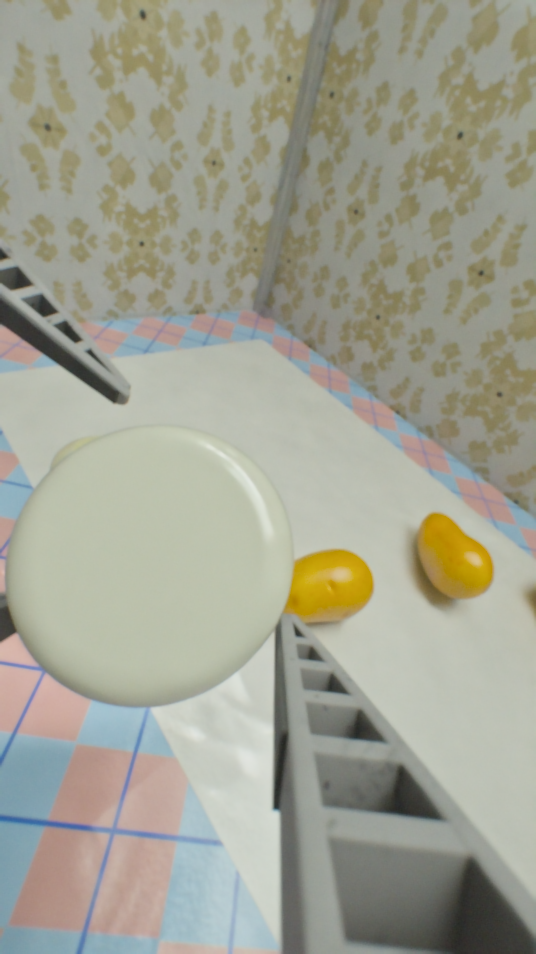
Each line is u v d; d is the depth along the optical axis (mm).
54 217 456
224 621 76
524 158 399
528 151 395
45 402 423
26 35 353
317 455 483
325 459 481
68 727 232
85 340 114
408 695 299
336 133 537
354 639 320
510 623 374
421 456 545
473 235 455
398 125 476
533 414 470
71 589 73
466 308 487
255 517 83
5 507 323
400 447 547
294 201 624
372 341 602
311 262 639
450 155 446
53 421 406
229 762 240
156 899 193
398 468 508
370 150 510
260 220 636
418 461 534
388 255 539
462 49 407
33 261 472
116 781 221
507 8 372
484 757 281
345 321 627
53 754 222
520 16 368
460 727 292
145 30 400
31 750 221
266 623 79
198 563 78
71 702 241
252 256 674
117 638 72
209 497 82
